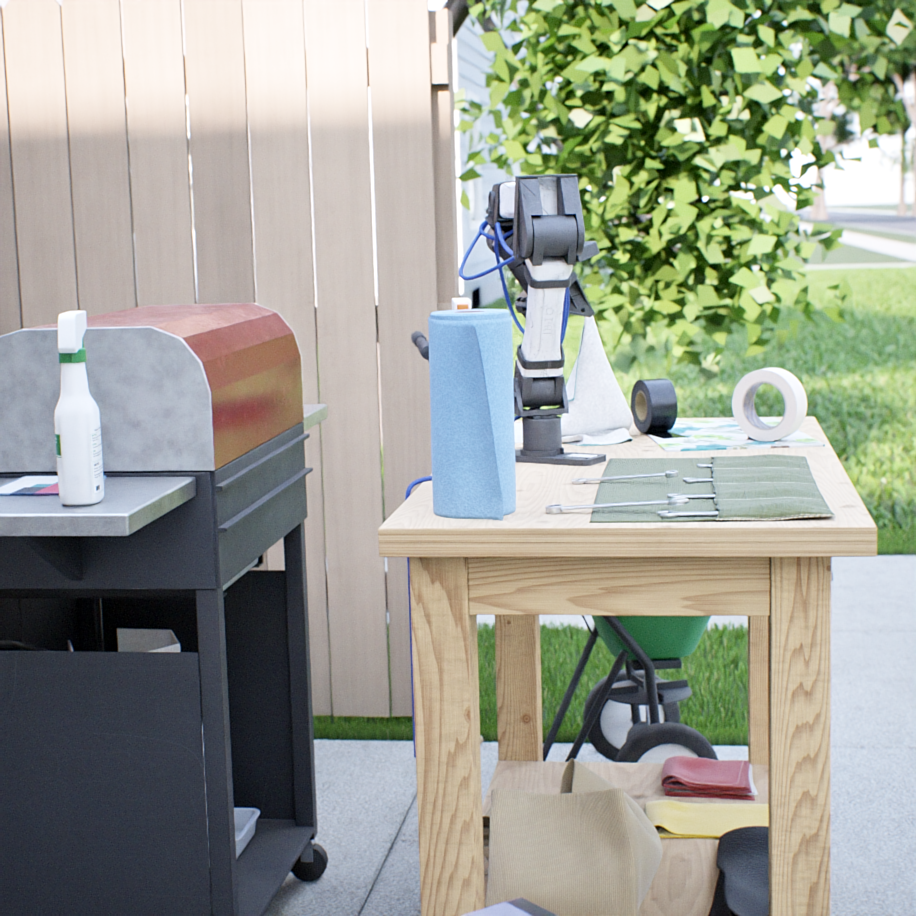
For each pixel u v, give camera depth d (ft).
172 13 13.139
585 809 8.142
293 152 13.168
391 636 13.626
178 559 8.522
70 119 13.359
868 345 47.135
